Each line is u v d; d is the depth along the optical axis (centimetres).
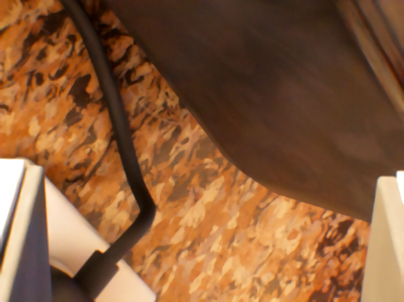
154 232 40.2
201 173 41.1
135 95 38.4
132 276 38.7
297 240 45.2
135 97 38.4
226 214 42.3
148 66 38.5
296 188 34.7
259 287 44.3
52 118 36.4
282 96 29.7
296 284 45.7
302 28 25.8
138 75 38.3
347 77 26.3
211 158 41.3
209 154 41.2
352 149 29.5
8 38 34.7
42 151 36.4
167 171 40.0
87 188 37.8
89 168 37.7
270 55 28.1
